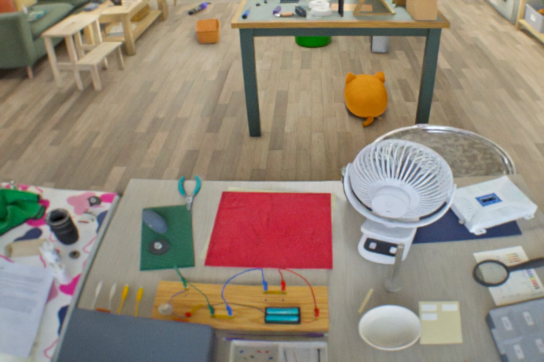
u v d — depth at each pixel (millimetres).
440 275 813
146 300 730
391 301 758
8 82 3089
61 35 2748
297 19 2175
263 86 3073
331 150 2417
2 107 2730
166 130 2556
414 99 2935
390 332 682
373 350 658
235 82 3122
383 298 765
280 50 3642
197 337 614
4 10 3121
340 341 677
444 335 680
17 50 2943
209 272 810
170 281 780
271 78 3184
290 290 763
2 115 2632
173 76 3199
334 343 673
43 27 3188
